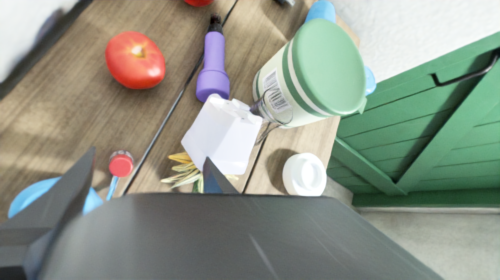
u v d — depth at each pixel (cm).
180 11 38.7
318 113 36.5
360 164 133.0
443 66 64.3
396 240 149.6
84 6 34.6
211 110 29.2
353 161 132.7
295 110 37.7
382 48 65.1
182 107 36.6
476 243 119.7
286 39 49.8
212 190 15.7
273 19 48.8
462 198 123.9
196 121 31.2
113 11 33.6
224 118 27.9
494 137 89.3
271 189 42.4
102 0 33.1
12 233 8.6
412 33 59.2
